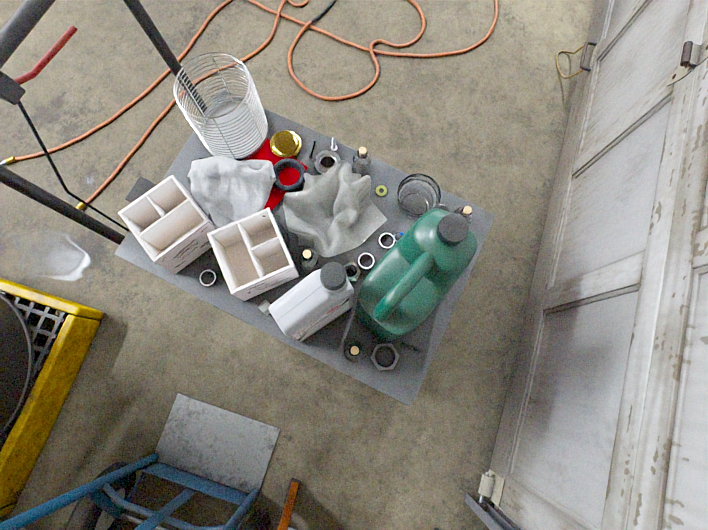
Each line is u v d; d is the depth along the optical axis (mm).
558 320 1262
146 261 919
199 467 1375
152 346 1464
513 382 1416
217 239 855
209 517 1348
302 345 885
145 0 1783
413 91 1708
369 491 1374
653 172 1010
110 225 1559
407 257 699
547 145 1665
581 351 1081
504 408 1422
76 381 1434
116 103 1672
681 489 672
